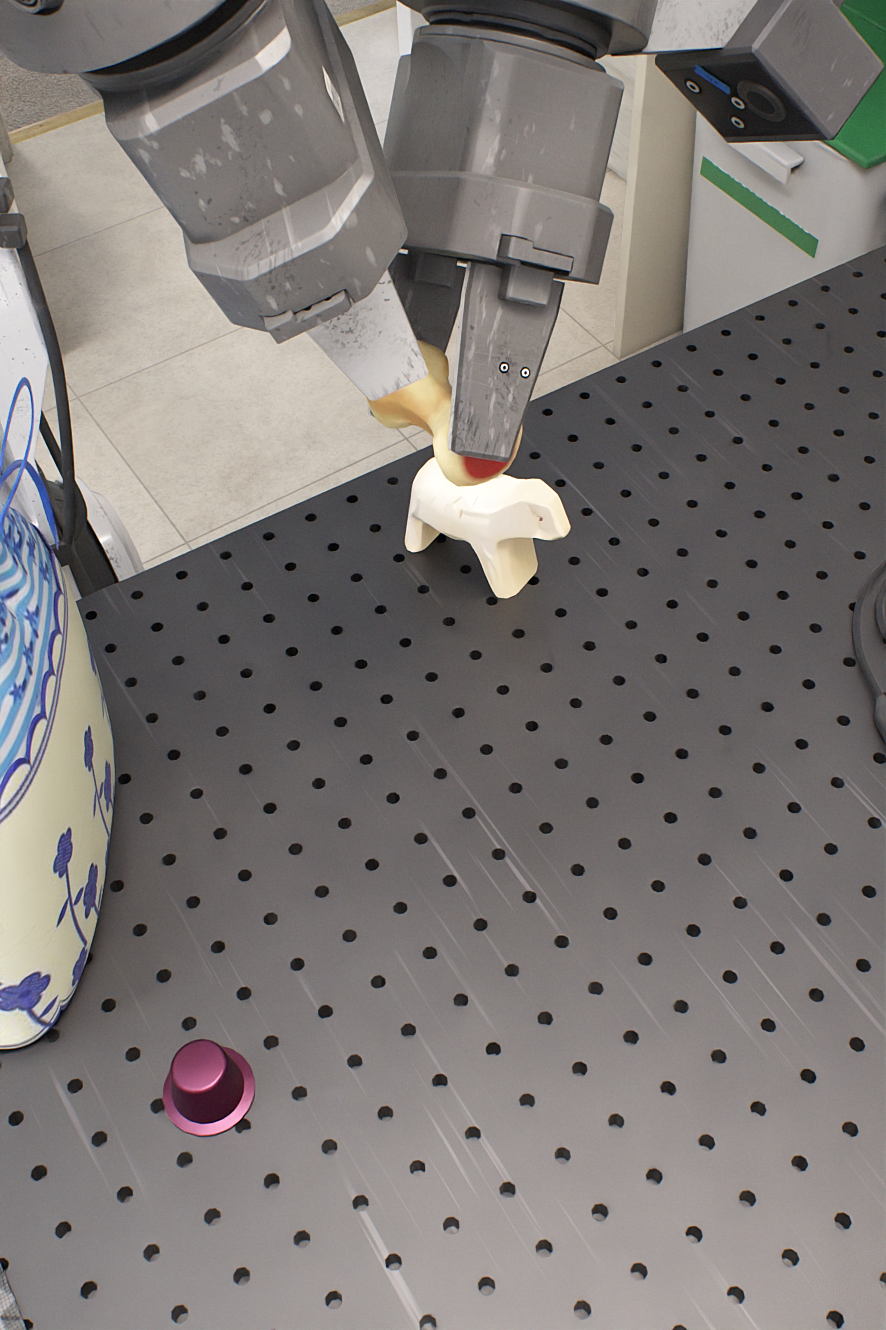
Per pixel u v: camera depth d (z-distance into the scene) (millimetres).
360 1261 537
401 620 724
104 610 733
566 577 739
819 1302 524
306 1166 559
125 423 1964
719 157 1678
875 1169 552
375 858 641
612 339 2045
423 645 714
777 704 687
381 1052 586
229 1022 596
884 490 771
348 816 655
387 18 2596
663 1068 579
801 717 682
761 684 694
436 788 663
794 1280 529
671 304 2000
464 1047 586
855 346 842
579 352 2029
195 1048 560
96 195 2288
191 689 701
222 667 709
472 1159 559
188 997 603
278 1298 529
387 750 676
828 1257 533
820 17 480
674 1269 532
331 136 361
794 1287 527
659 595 730
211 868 640
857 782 659
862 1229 539
